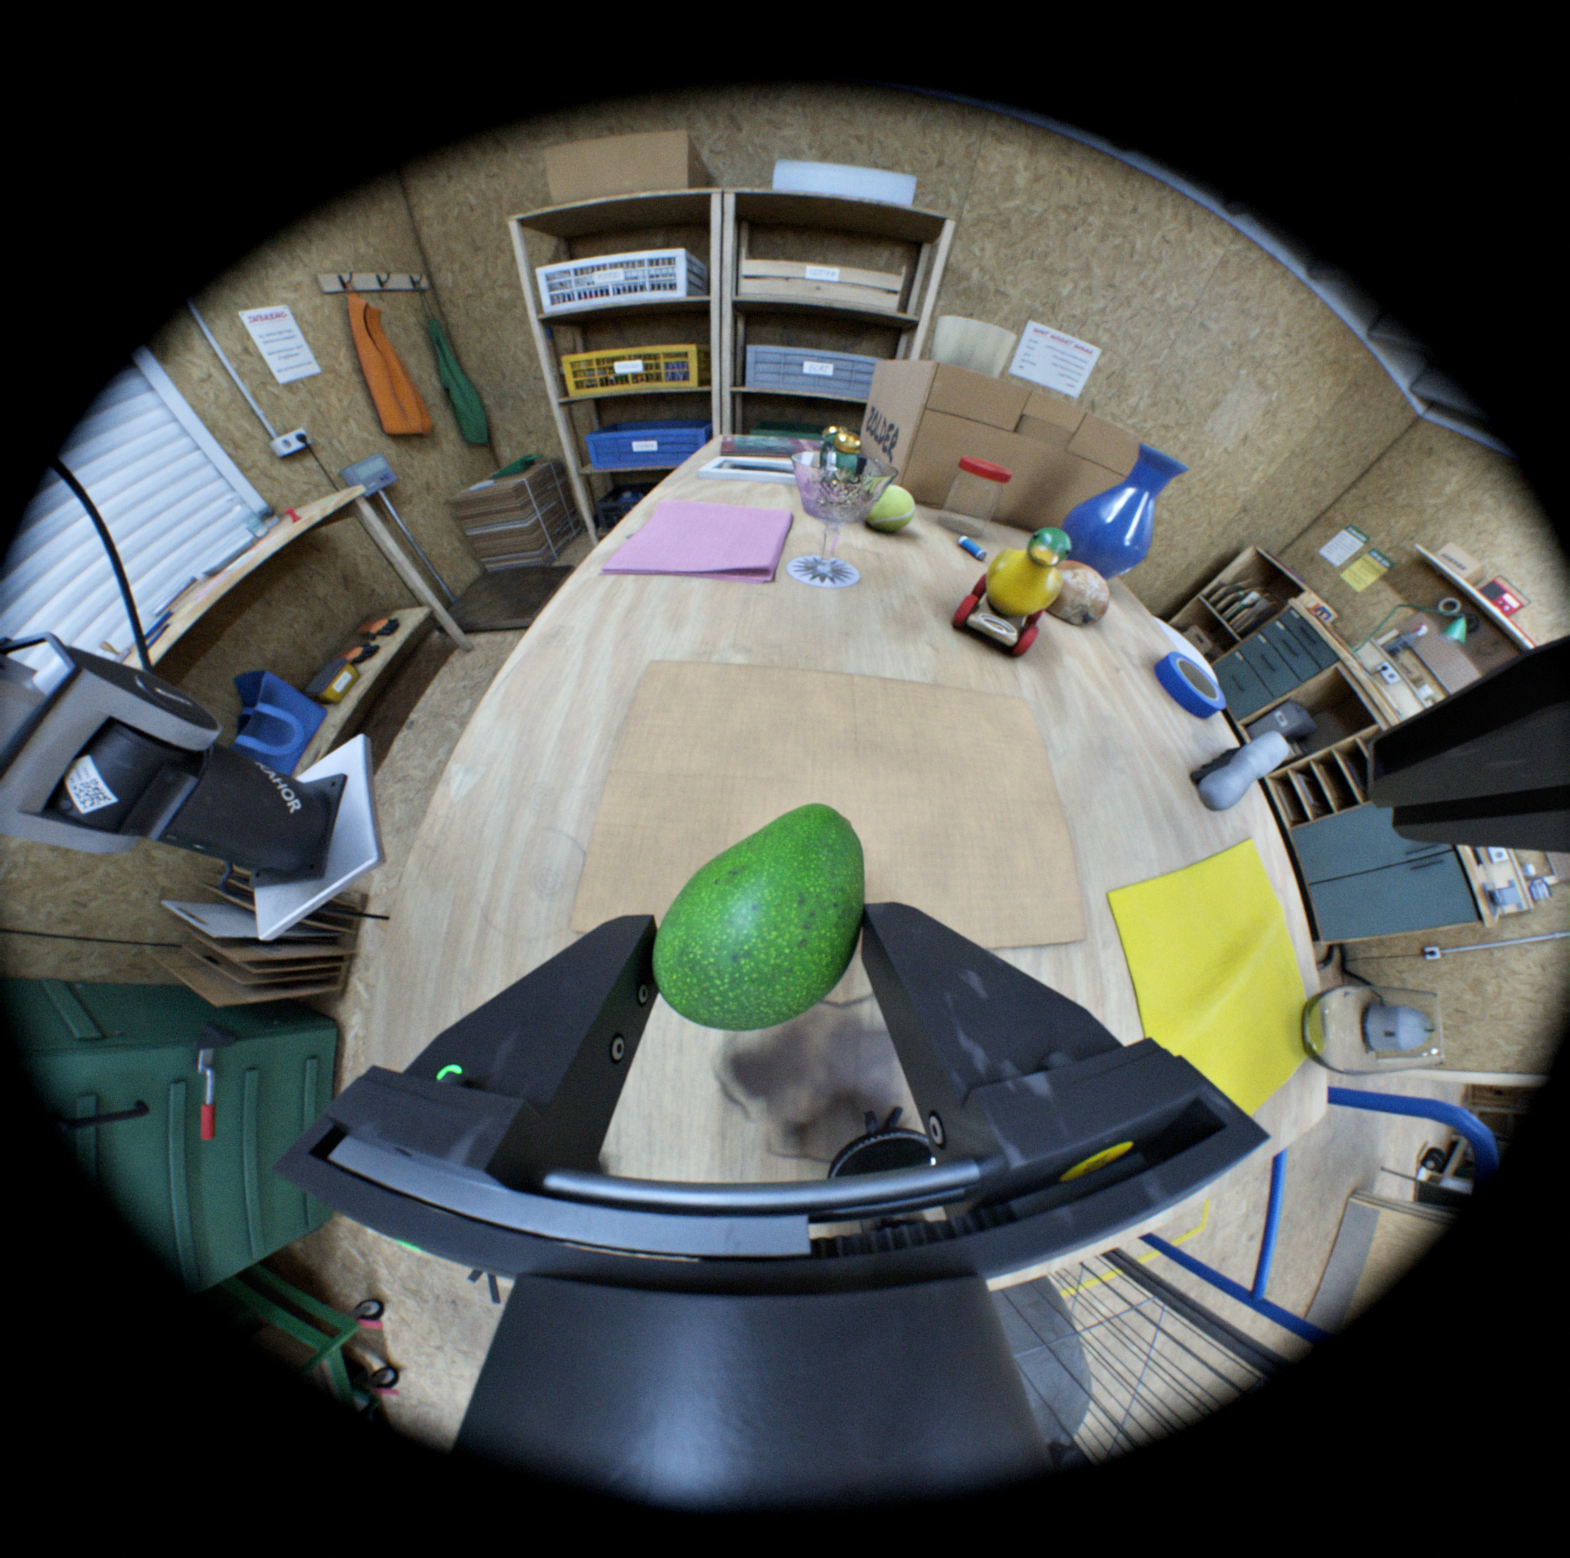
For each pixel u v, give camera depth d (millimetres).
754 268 511
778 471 485
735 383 1165
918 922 96
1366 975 820
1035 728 254
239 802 103
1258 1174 517
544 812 198
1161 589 1970
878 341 924
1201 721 304
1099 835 222
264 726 618
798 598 306
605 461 1294
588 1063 56
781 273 530
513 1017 60
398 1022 132
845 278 538
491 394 1014
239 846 106
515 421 1200
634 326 833
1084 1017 53
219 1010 385
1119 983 175
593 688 242
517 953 161
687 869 187
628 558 315
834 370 911
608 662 254
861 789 216
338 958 731
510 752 214
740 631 278
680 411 1300
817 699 245
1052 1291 251
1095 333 643
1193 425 868
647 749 217
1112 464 334
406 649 1335
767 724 232
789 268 511
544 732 222
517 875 180
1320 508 874
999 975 70
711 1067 147
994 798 222
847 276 530
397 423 711
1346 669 880
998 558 253
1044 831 214
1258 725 1468
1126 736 271
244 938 501
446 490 1193
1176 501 1322
